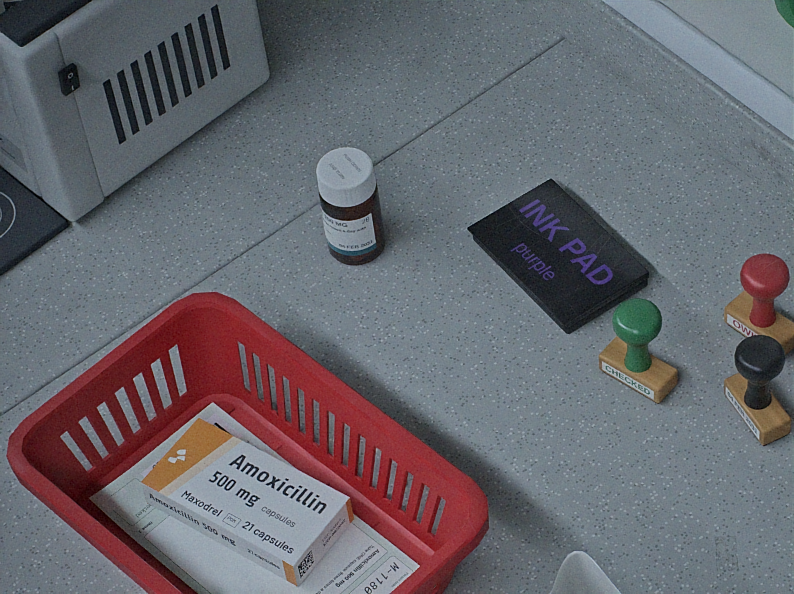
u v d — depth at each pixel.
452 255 1.594
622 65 1.675
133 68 1.566
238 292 1.580
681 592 1.422
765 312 1.512
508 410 1.511
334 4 1.749
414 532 1.448
